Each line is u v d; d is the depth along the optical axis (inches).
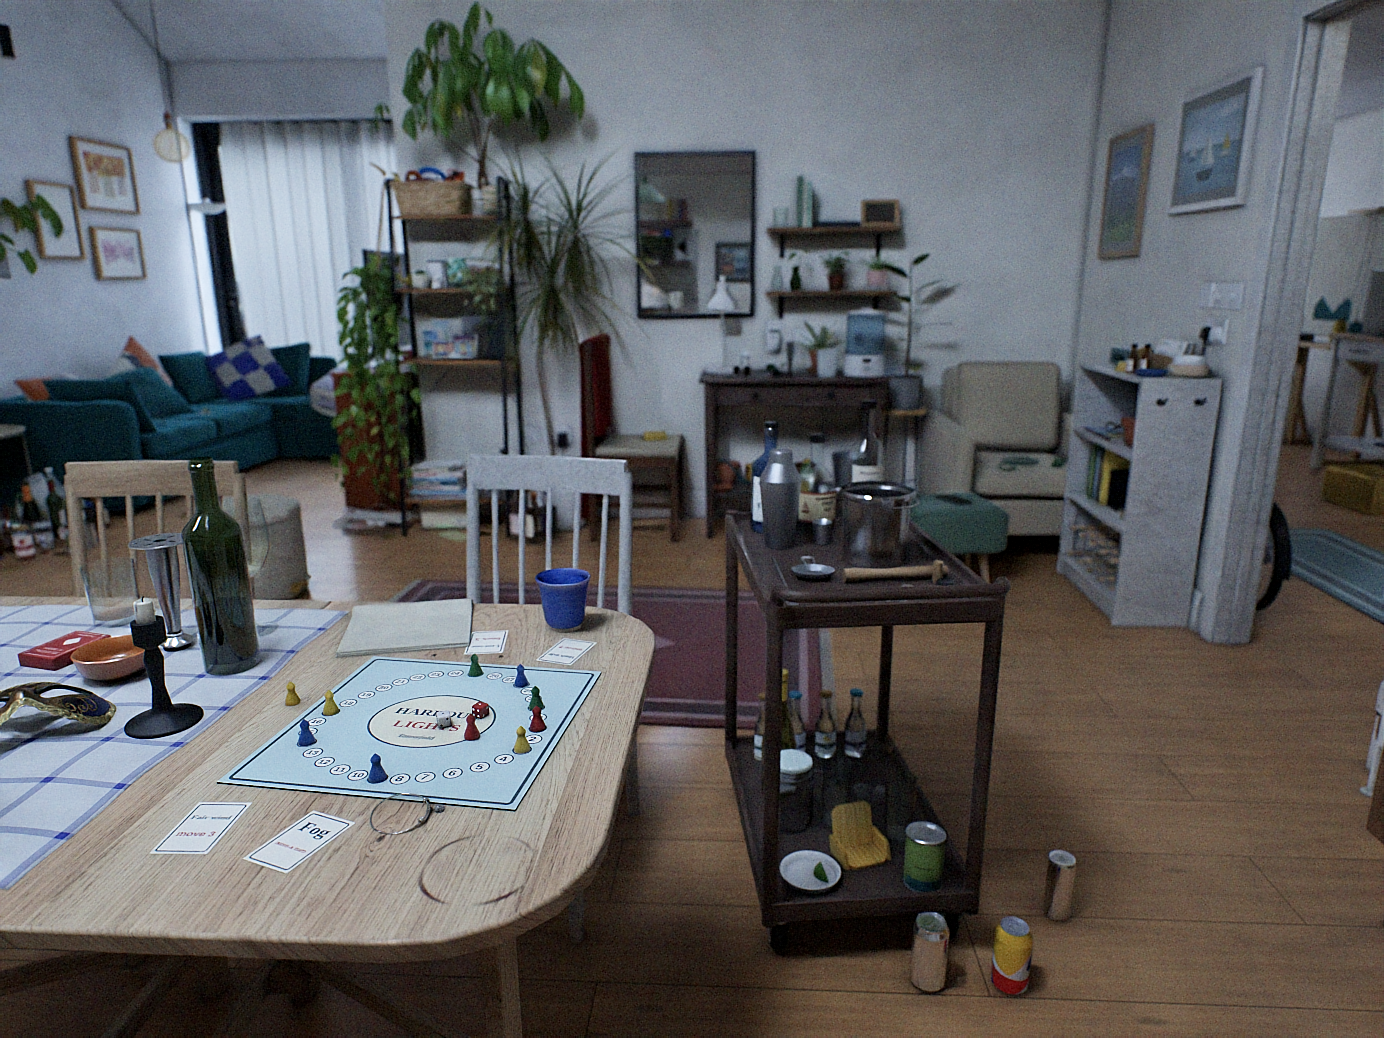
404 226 178.79
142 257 247.02
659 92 173.26
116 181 237.58
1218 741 99.91
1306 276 113.51
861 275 179.87
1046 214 175.10
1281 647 124.99
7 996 65.13
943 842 67.38
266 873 32.83
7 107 203.39
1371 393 238.20
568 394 189.19
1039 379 172.41
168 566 51.12
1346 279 247.43
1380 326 229.27
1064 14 166.13
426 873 32.81
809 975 66.74
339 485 225.65
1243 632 125.85
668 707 107.98
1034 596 145.31
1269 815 86.20
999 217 175.70
